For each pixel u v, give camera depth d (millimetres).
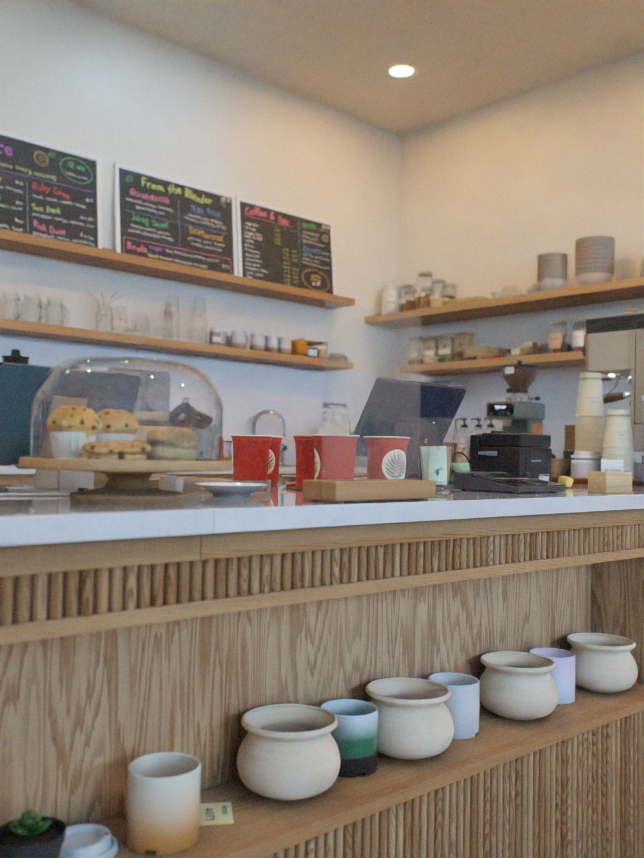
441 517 1379
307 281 4957
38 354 3891
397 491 1344
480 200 5090
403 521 1317
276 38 4325
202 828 1201
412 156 5502
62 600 972
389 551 1339
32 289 3887
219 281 4386
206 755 1345
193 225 4444
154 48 4333
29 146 3870
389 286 5234
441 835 1427
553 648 1934
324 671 1518
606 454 2490
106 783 1228
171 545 1064
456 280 5199
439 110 5173
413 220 5475
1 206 3753
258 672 1416
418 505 1341
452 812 1441
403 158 5559
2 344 3780
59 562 964
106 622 1004
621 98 4452
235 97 4676
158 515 1020
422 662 1698
